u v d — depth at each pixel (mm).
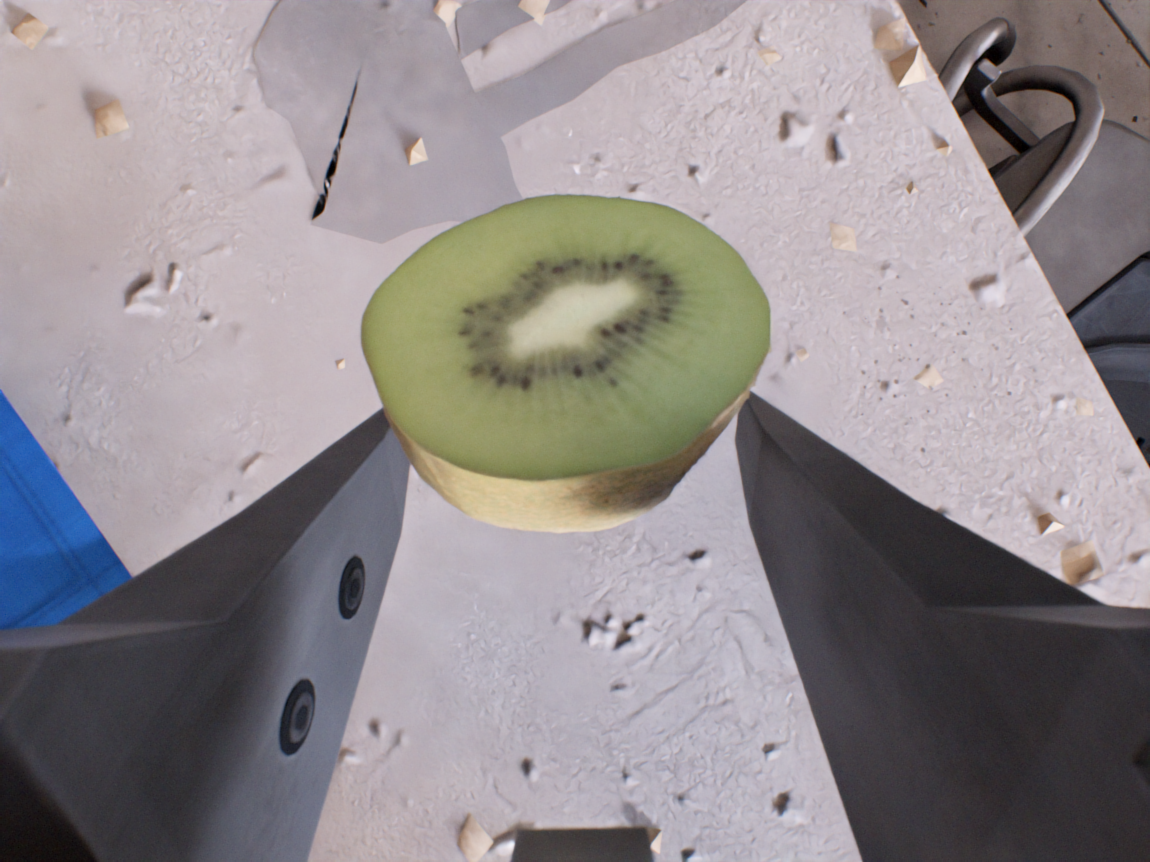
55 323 199
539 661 196
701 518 195
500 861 196
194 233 198
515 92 196
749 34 195
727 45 195
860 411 194
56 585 198
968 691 68
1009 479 193
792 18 195
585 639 195
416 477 197
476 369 101
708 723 195
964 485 193
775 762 194
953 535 84
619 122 196
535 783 196
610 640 195
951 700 71
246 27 198
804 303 194
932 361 194
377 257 197
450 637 196
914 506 90
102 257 199
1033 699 60
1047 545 193
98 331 199
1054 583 76
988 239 193
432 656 196
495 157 196
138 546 198
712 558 195
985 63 826
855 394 194
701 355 105
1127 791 51
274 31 197
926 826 78
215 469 198
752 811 194
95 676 57
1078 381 193
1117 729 52
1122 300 860
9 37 199
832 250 194
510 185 196
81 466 199
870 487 94
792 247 195
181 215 198
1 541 198
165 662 65
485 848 196
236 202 198
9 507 198
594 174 196
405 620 197
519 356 103
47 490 198
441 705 196
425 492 197
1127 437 192
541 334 106
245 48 198
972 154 194
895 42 193
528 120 196
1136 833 50
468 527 196
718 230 195
